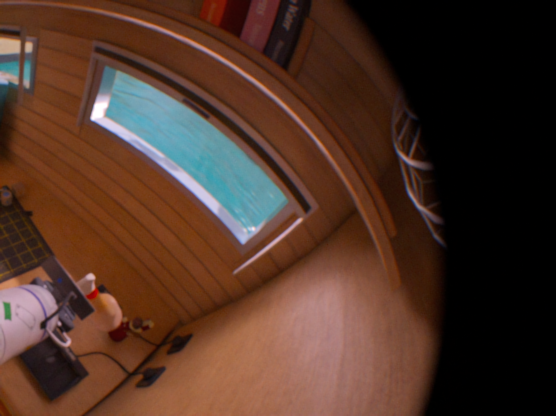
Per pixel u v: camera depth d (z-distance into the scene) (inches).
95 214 35.18
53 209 39.31
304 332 5.94
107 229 34.96
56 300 16.23
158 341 29.43
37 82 26.48
